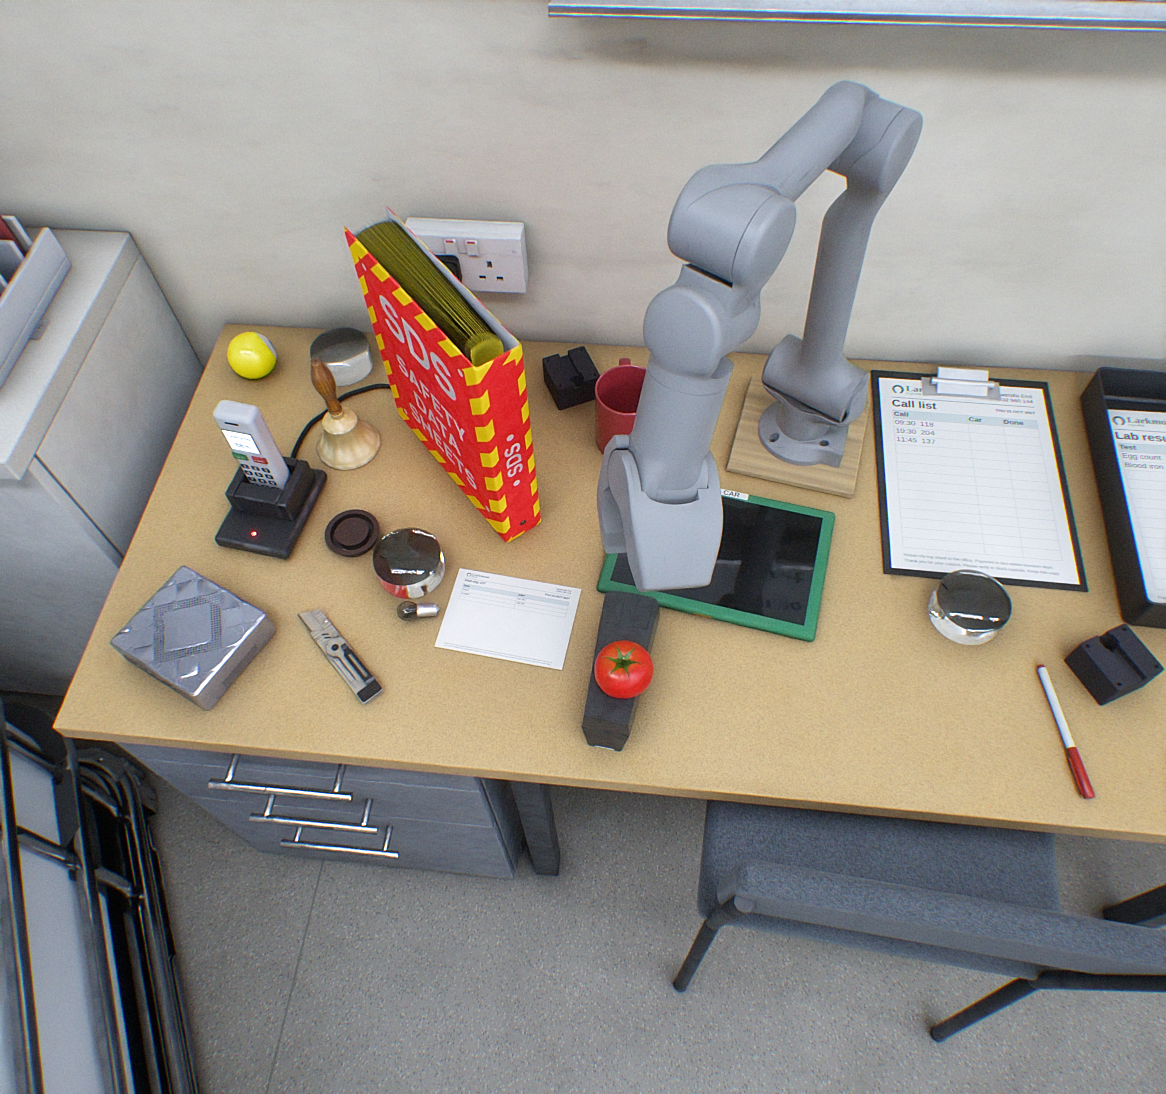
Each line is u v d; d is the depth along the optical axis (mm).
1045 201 1025
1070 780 942
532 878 1615
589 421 1214
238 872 1637
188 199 1152
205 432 1225
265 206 1148
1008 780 944
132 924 1479
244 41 966
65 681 1649
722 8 826
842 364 1044
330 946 1566
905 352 1241
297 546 1124
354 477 1178
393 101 1007
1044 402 1202
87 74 1019
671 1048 1469
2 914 1095
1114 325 1163
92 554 1212
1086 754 956
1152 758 951
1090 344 1194
